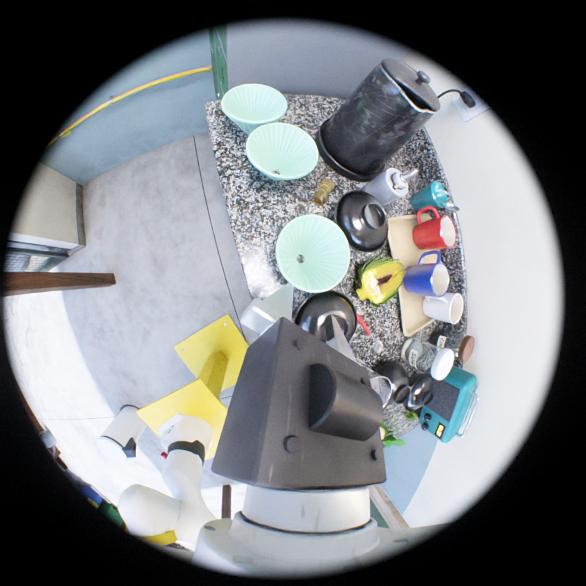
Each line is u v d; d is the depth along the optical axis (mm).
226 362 1126
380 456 69
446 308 329
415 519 536
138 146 785
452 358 300
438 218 298
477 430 312
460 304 339
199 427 482
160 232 995
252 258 317
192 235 1044
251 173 296
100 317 953
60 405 869
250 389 76
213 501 1326
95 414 981
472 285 334
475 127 162
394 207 363
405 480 712
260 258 319
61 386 875
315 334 269
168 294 1054
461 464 343
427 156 311
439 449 475
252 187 300
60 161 451
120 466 1061
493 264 262
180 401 495
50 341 830
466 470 311
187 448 382
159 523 147
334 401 61
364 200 261
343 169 307
